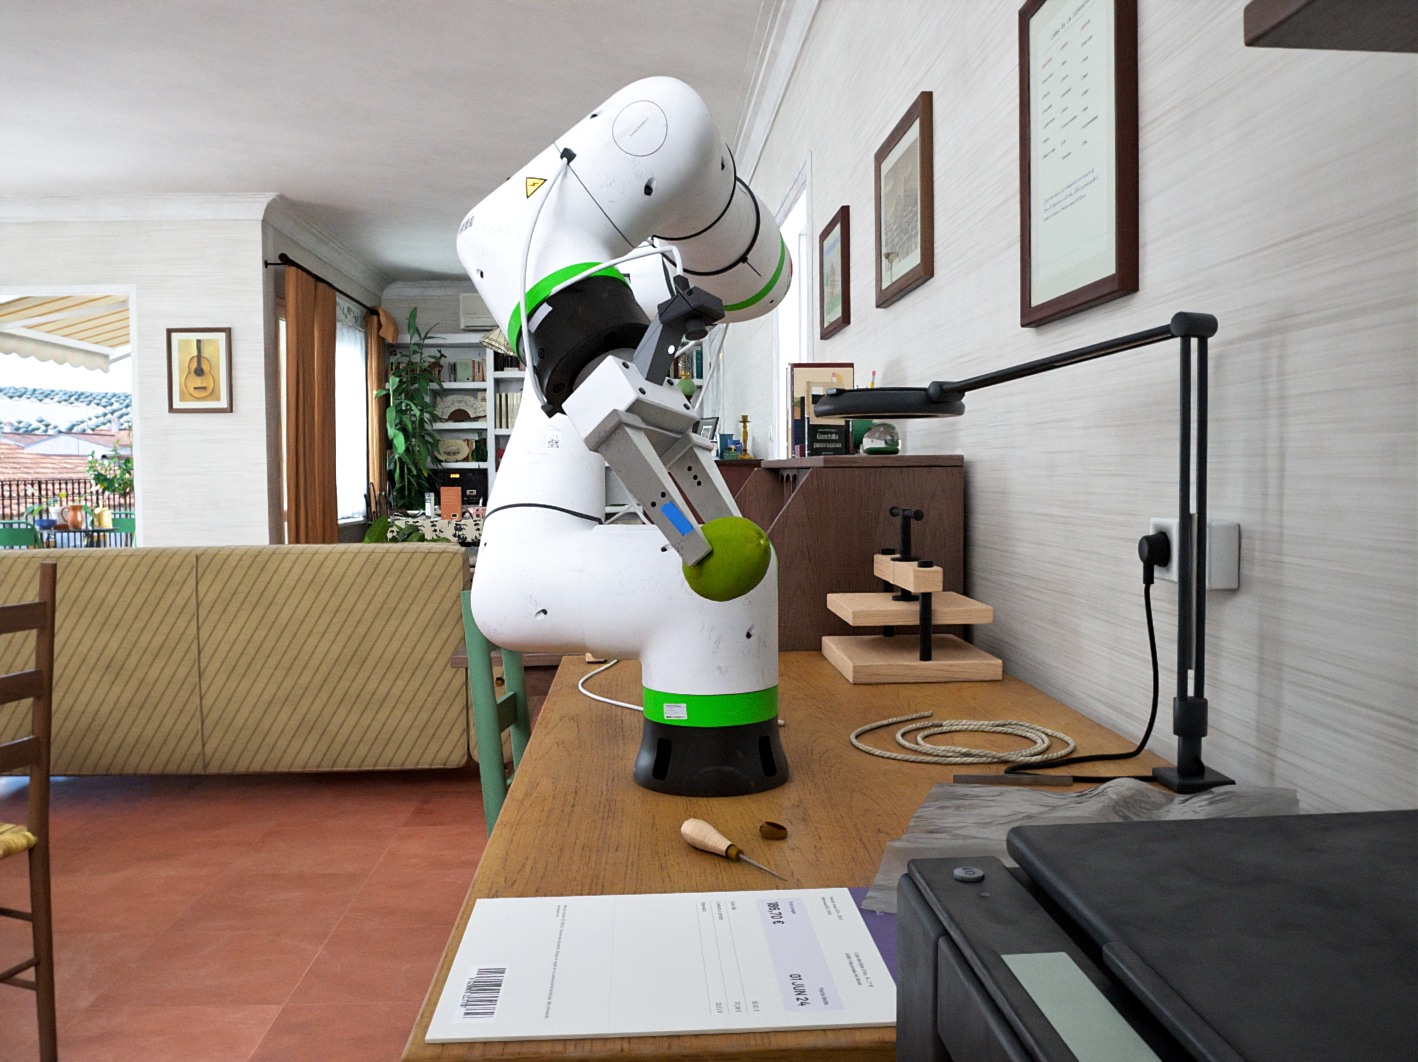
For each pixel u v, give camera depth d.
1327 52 0.963
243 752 3.744
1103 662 1.470
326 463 7.351
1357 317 0.933
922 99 2.268
